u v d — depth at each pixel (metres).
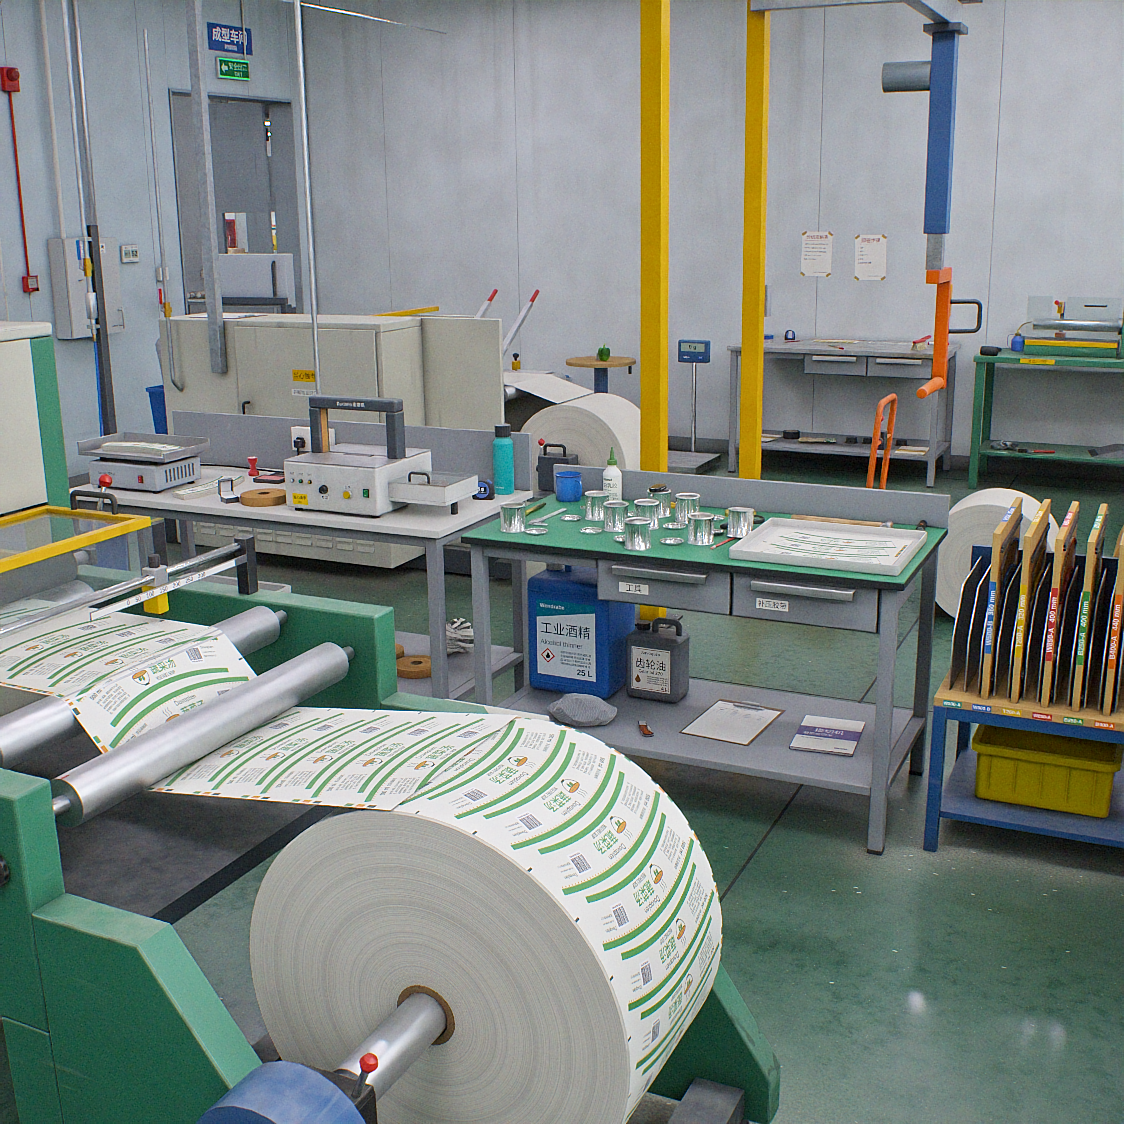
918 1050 2.798
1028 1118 2.574
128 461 4.680
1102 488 8.255
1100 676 3.682
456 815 1.876
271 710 2.351
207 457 5.151
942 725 3.563
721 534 3.932
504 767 2.030
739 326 9.292
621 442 6.133
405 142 10.076
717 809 3.951
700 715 4.139
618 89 9.247
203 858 2.300
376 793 1.958
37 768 2.680
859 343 8.709
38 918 1.843
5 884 1.856
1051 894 3.422
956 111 8.319
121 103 8.603
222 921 3.357
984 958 3.138
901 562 3.489
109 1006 1.821
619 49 9.172
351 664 2.646
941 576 5.609
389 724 2.274
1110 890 3.434
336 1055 2.062
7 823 1.820
